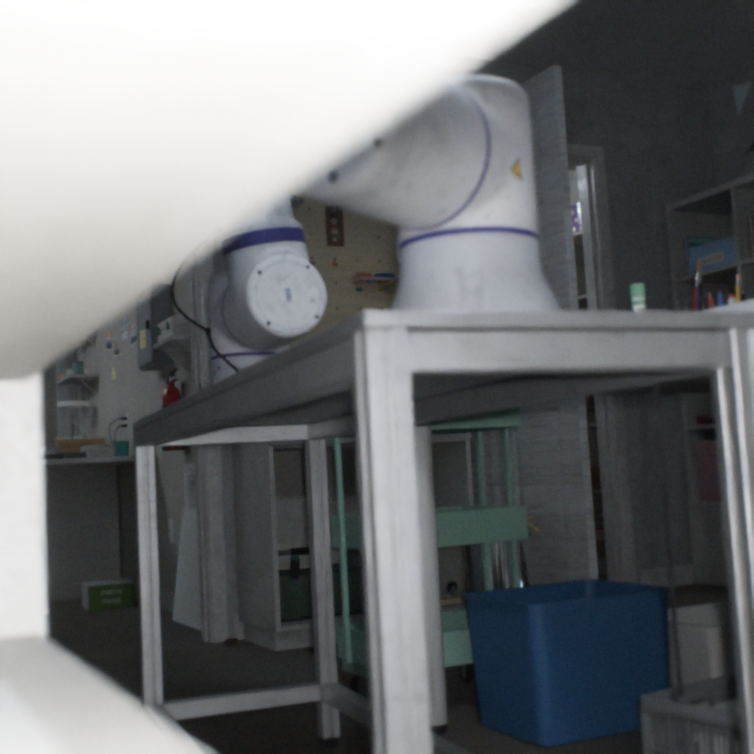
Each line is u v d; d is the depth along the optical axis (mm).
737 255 4711
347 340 948
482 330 954
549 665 2225
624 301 4986
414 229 1125
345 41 179
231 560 4007
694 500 4968
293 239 1958
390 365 909
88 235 306
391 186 987
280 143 232
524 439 3942
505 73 4825
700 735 1841
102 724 404
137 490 2225
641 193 5105
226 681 3153
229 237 1953
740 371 1031
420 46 183
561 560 3758
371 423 890
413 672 878
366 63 189
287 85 198
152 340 4914
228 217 294
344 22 172
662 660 2359
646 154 5147
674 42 4707
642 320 997
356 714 2104
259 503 3769
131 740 376
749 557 1016
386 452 891
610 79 5098
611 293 4938
